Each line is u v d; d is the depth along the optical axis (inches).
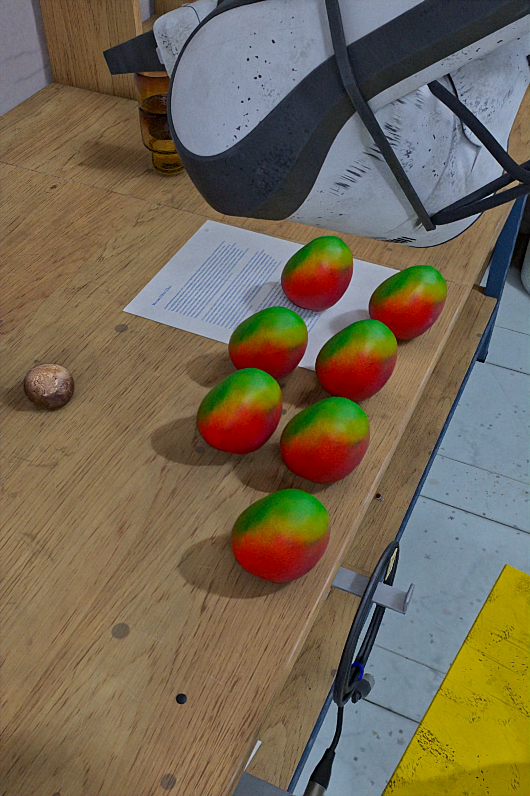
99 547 28.37
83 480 30.47
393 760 56.65
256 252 40.78
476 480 74.30
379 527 60.43
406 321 34.57
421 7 11.51
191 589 27.21
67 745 23.56
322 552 26.24
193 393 33.75
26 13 51.06
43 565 27.84
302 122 13.01
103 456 31.31
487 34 11.49
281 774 47.91
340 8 12.41
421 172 15.28
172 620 26.40
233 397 29.43
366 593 30.60
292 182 13.84
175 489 30.19
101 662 25.36
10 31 50.27
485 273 96.50
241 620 26.41
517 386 83.00
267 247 41.08
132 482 30.42
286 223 42.69
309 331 36.51
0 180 45.59
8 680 24.94
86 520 29.18
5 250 40.86
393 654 62.24
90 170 46.41
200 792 22.66
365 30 12.17
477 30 11.41
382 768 56.26
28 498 29.87
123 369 34.76
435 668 61.48
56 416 32.79
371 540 59.61
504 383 83.30
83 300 38.06
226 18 13.78
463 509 71.98
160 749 23.49
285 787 47.40
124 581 27.42
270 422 30.03
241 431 29.73
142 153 47.81
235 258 40.41
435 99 15.09
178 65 14.63
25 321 36.97
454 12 11.30
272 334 32.00
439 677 60.95
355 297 38.26
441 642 62.96
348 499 29.90
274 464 31.07
